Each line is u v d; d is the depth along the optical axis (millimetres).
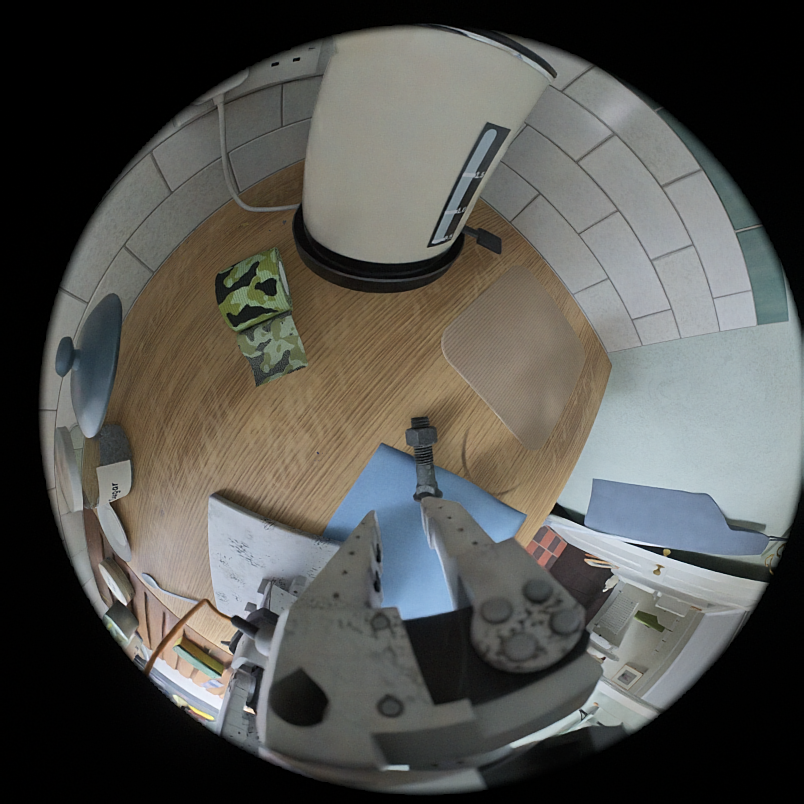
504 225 239
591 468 653
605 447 511
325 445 170
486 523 216
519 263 242
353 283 164
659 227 91
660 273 134
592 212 147
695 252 68
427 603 193
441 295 204
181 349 121
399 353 190
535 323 240
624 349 271
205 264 122
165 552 94
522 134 102
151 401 106
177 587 89
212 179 68
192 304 122
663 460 339
